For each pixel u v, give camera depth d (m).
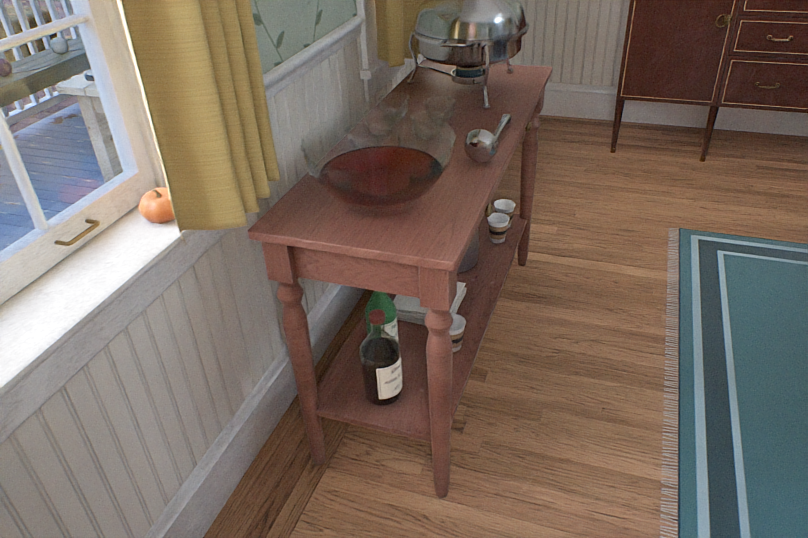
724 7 2.894
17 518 1.114
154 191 1.366
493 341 2.249
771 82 2.995
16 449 1.091
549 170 3.316
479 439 1.896
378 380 1.661
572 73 3.764
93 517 1.296
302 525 1.686
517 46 1.928
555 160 3.409
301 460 1.860
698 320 2.286
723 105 3.116
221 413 1.688
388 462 1.841
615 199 3.038
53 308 1.152
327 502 1.740
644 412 1.955
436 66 2.275
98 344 1.214
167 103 1.191
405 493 1.754
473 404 2.010
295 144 1.847
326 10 1.911
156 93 1.183
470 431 1.922
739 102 3.086
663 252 2.658
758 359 2.112
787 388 2.002
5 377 1.009
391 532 1.659
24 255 1.195
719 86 3.076
